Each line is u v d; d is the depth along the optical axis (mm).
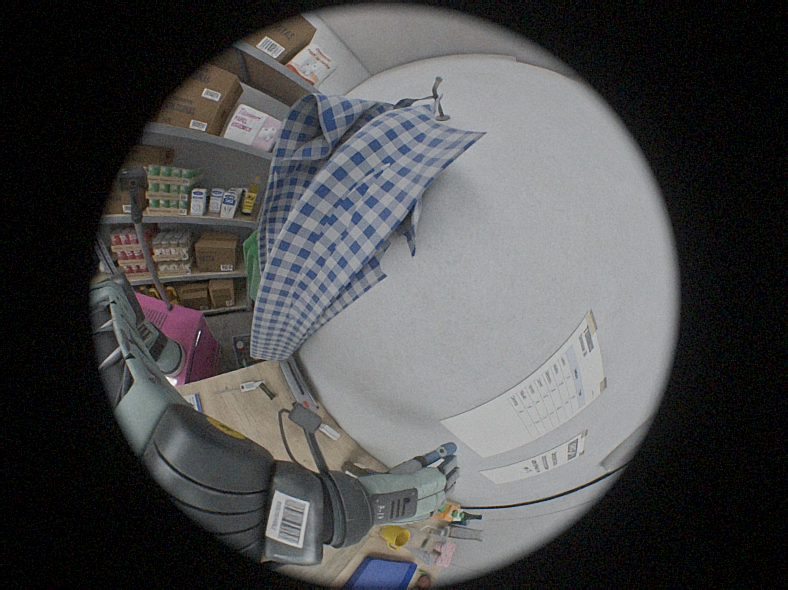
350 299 222
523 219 84
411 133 83
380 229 147
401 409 194
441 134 71
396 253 175
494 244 112
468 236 127
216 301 575
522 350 98
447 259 143
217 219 281
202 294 425
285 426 220
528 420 68
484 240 117
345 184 124
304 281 200
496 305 118
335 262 187
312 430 59
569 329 55
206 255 336
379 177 127
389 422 213
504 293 112
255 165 396
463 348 140
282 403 277
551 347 72
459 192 120
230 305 746
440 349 156
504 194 89
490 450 92
